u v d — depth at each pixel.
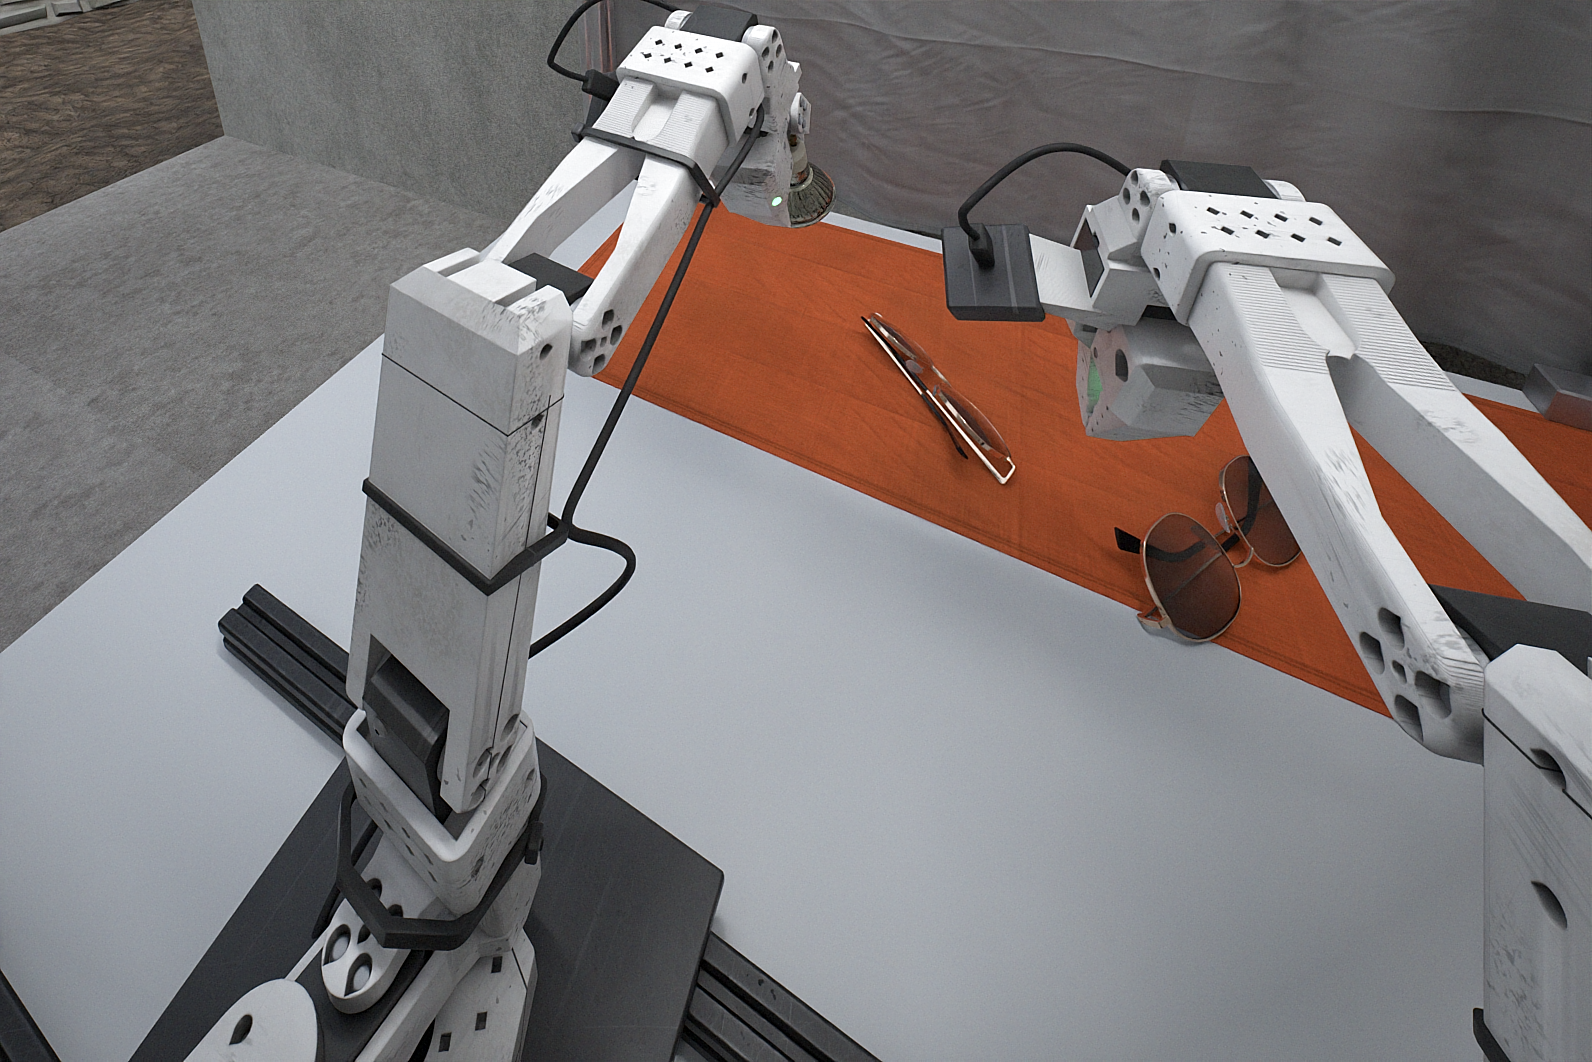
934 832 0.276
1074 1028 0.232
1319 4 0.488
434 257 1.965
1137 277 0.253
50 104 3.463
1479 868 0.267
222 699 0.317
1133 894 0.260
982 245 0.266
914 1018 0.234
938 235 0.720
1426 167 0.478
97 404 1.492
